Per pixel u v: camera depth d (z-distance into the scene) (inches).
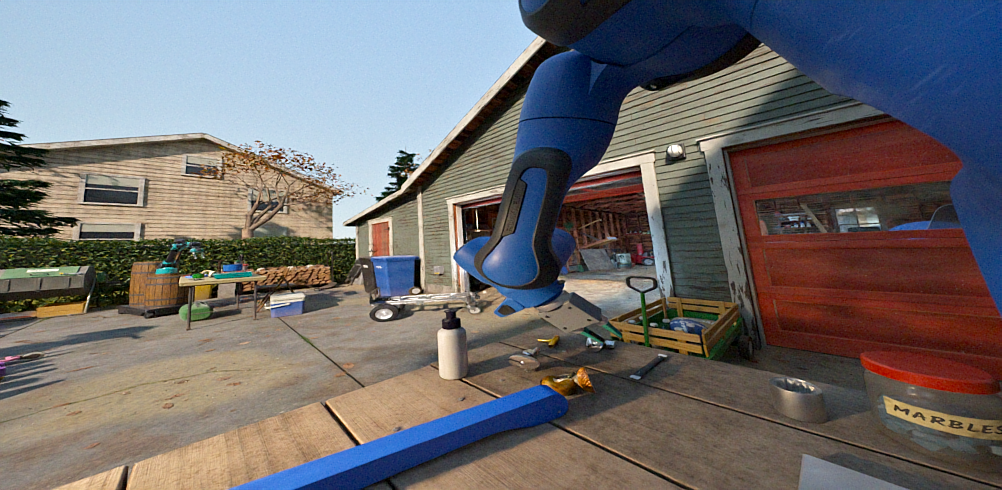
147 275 139.60
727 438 10.98
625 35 8.72
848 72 5.00
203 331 102.50
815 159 68.90
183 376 64.64
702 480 9.09
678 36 8.91
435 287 168.16
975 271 54.06
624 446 10.71
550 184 11.35
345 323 107.91
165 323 116.53
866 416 12.07
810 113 64.81
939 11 3.72
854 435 10.94
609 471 9.56
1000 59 3.04
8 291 129.89
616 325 56.80
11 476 36.12
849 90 5.15
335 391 55.62
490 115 141.94
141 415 49.19
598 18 7.98
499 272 12.33
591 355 19.56
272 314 120.92
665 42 9.10
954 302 55.15
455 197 156.84
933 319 56.92
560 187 11.42
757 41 9.86
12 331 110.75
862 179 63.52
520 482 9.22
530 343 22.34
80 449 40.86
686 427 11.70
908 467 9.36
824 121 63.86
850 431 11.17
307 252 235.48
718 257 76.72
